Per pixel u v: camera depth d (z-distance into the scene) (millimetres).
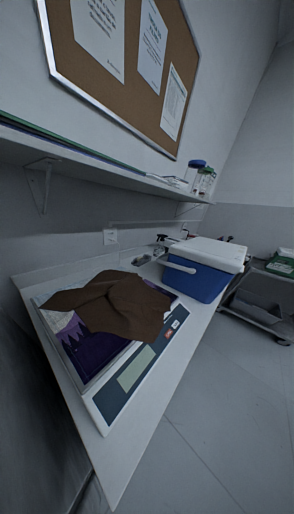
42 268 512
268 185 1138
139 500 480
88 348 261
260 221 1262
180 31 429
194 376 859
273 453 609
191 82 550
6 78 265
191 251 450
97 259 671
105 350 261
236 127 1045
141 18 349
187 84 542
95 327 304
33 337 657
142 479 518
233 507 487
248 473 555
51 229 465
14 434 183
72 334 284
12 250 415
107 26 315
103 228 611
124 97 412
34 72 284
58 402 450
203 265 438
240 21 582
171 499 488
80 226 536
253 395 801
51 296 384
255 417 713
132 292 439
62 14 267
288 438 657
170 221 1038
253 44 711
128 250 820
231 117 921
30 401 275
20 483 151
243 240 1412
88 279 485
